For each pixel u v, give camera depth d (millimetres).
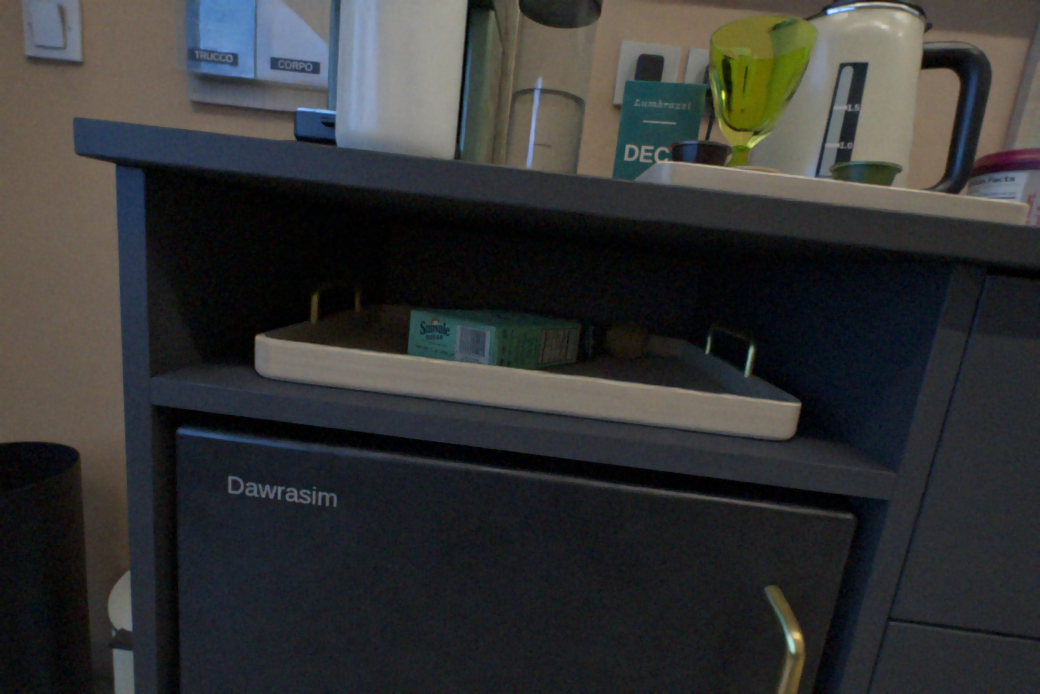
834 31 463
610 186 260
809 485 306
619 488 316
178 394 316
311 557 335
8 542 657
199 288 351
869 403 336
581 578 328
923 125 700
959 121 496
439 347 394
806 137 474
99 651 918
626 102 493
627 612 330
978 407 293
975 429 295
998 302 281
